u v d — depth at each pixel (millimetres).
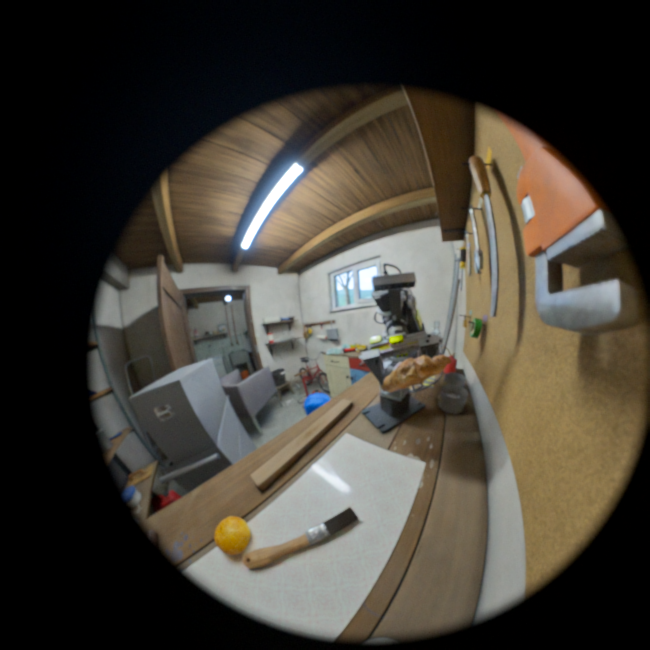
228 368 2733
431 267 1187
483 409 330
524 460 78
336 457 282
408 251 1233
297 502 163
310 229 1060
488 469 187
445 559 63
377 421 400
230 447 433
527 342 117
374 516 150
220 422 452
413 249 1198
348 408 479
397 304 280
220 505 97
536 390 92
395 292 257
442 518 129
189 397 253
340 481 221
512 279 136
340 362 1687
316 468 247
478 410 374
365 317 1802
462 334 915
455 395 466
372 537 114
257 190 348
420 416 417
